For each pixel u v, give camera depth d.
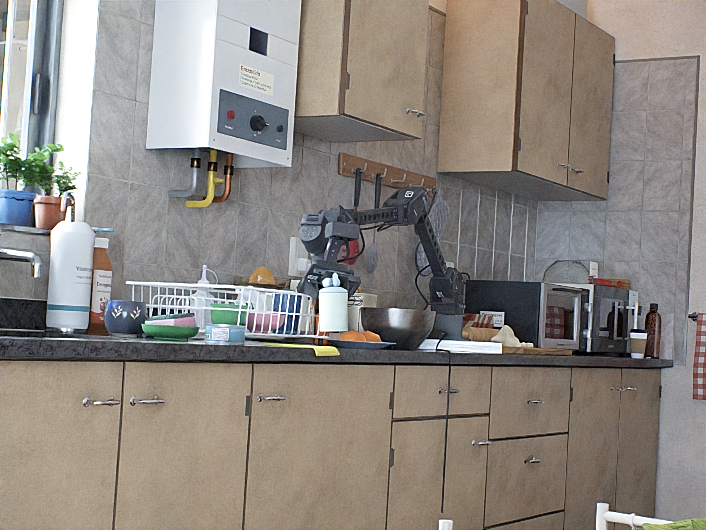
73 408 2.242
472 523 3.590
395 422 3.208
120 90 3.153
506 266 5.073
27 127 3.096
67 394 2.229
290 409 2.812
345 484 3.013
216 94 3.153
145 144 3.236
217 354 2.529
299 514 2.852
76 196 3.075
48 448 2.193
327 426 2.941
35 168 2.918
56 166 3.117
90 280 2.876
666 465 4.957
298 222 3.826
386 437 3.171
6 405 2.110
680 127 5.025
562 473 4.139
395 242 4.322
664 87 5.072
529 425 3.908
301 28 3.537
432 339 3.664
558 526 4.120
